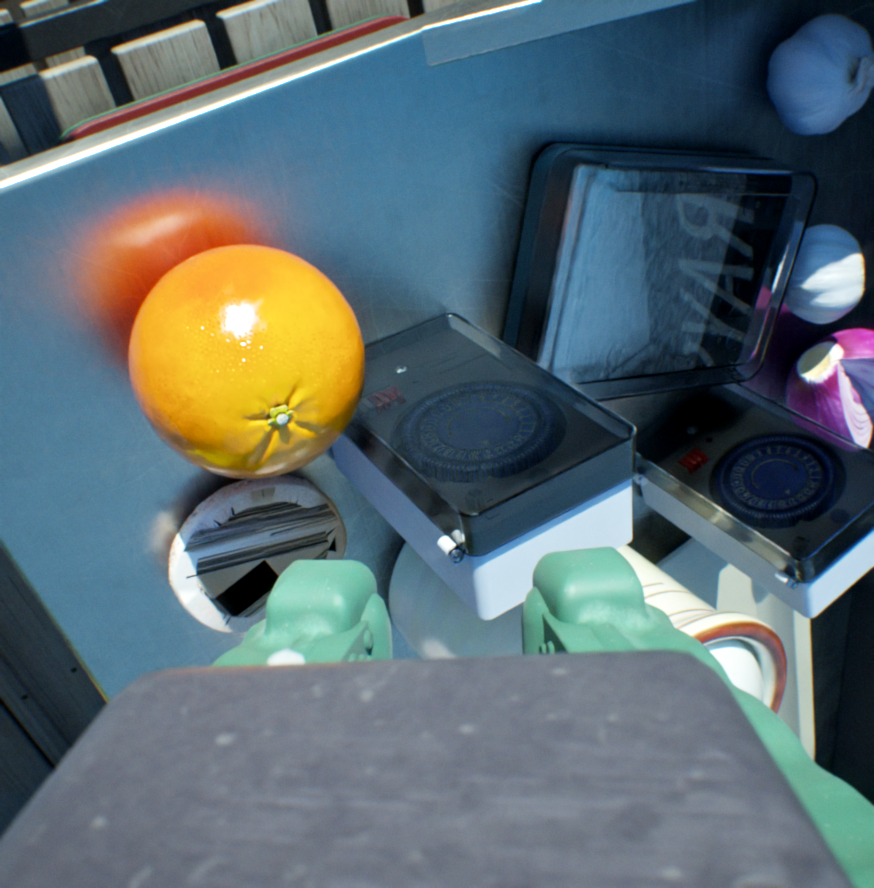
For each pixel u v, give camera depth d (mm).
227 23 656
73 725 1561
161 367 283
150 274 322
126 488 355
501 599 312
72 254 305
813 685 776
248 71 643
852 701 802
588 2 335
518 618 374
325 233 350
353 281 366
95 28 630
